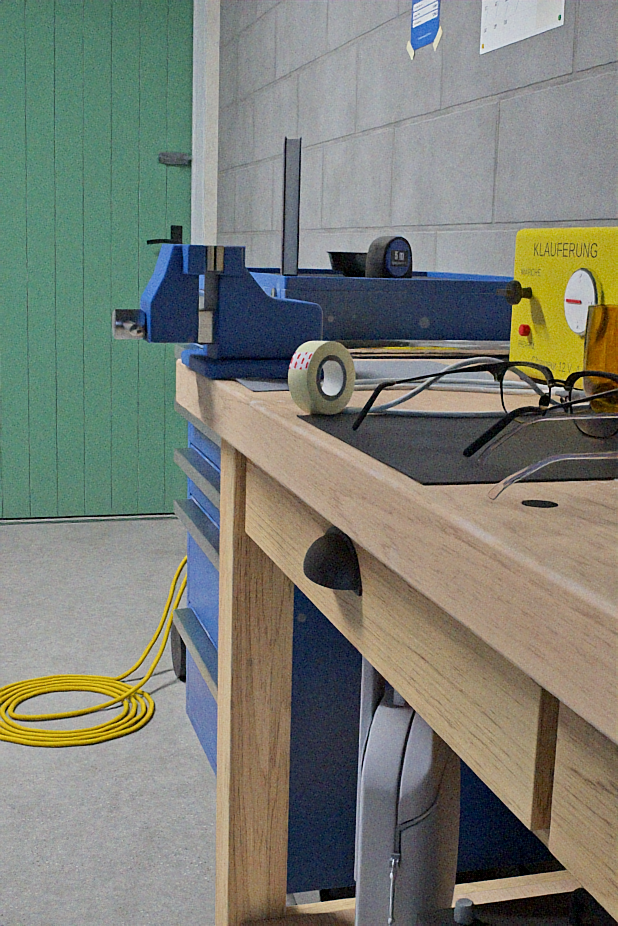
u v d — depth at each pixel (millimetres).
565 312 1065
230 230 3967
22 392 4275
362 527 696
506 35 1904
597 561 487
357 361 1331
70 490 4384
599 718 434
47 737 2426
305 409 891
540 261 1123
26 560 3802
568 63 1712
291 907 1410
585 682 443
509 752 639
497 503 596
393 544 645
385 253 1700
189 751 2393
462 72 2081
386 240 1706
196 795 2200
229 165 3961
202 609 2076
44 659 2900
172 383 4417
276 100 3341
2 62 4061
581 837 563
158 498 4479
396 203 2420
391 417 884
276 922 1349
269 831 1338
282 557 1105
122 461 4418
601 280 1015
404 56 2356
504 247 1935
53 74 4113
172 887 1878
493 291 1560
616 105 1588
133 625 3181
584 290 1031
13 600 3372
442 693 730
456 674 708
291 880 1632
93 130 4183
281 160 3302
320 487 779
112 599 3409
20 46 4068
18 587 3501
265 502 1165
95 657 2925
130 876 1907
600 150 1632
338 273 2194
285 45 3234
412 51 2308
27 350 4255
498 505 591
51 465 4349
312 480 797
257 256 3602
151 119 4230
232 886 1337
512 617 503
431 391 1072
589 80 1655
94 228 4243
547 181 1785
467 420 879
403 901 1109
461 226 2103
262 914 1354
